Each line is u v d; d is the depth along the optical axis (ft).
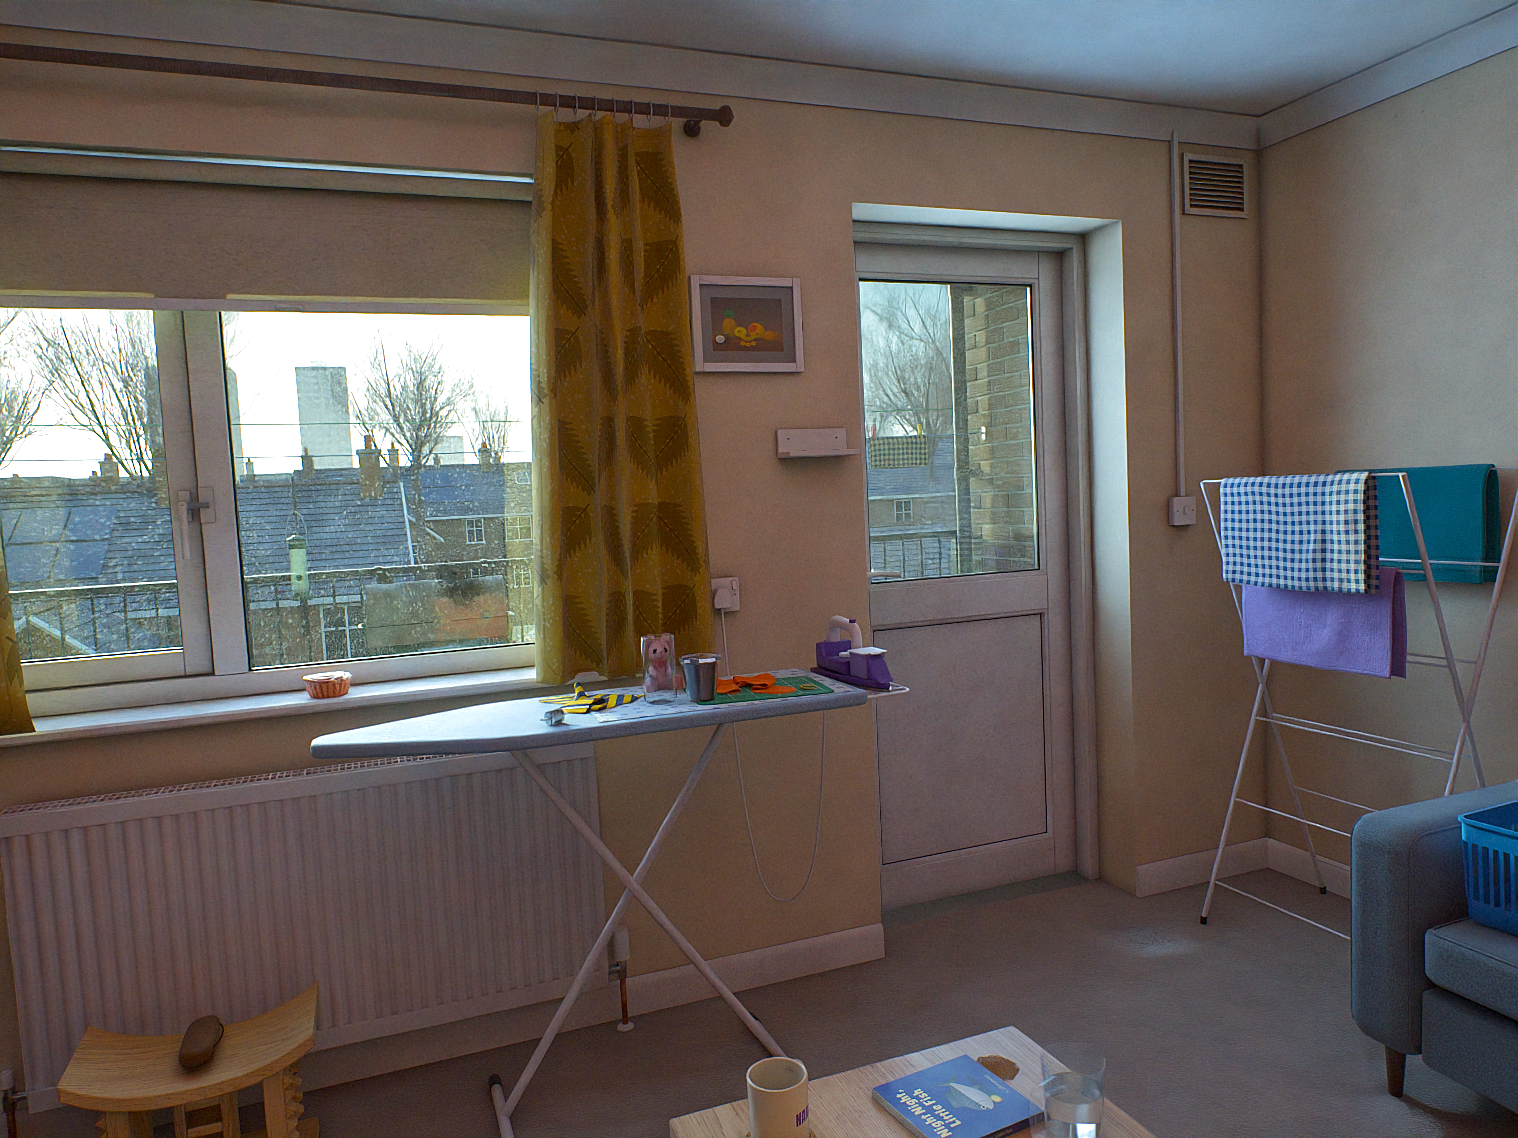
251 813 7.177
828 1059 7.765
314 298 7.626
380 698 7.630
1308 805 10.620
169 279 7.279
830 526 9.053
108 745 7.124
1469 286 8.718
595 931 8.141
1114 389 10.291
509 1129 6.951
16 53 6.456
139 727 7.067
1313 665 8.799
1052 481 10.819
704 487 8.611
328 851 7.374
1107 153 9.928
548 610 7.871
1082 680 10.867
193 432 7.696
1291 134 10.207
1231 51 8.680
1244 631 9.444
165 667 7.695
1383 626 8.164
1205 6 7.821
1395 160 9.247
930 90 9.055
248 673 7.839
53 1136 7.077
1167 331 10.302
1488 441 8.665
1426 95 8.940
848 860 9.287
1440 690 9.213
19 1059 7.023
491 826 7.789
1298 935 9.443
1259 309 10.728
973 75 8.937
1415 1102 6.878
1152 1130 6.727
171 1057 6.531
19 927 6.706
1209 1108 6.930
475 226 8.021
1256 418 10.788
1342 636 8.503
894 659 10.304
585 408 8.055
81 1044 6.415
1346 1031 7.791
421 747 6.328
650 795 8.575
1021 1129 4.512
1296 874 10.762
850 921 9.327
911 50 8.365
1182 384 10.337
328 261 7.648
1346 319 9.819
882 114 9.034
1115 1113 4.600
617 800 8.474
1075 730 11.035
